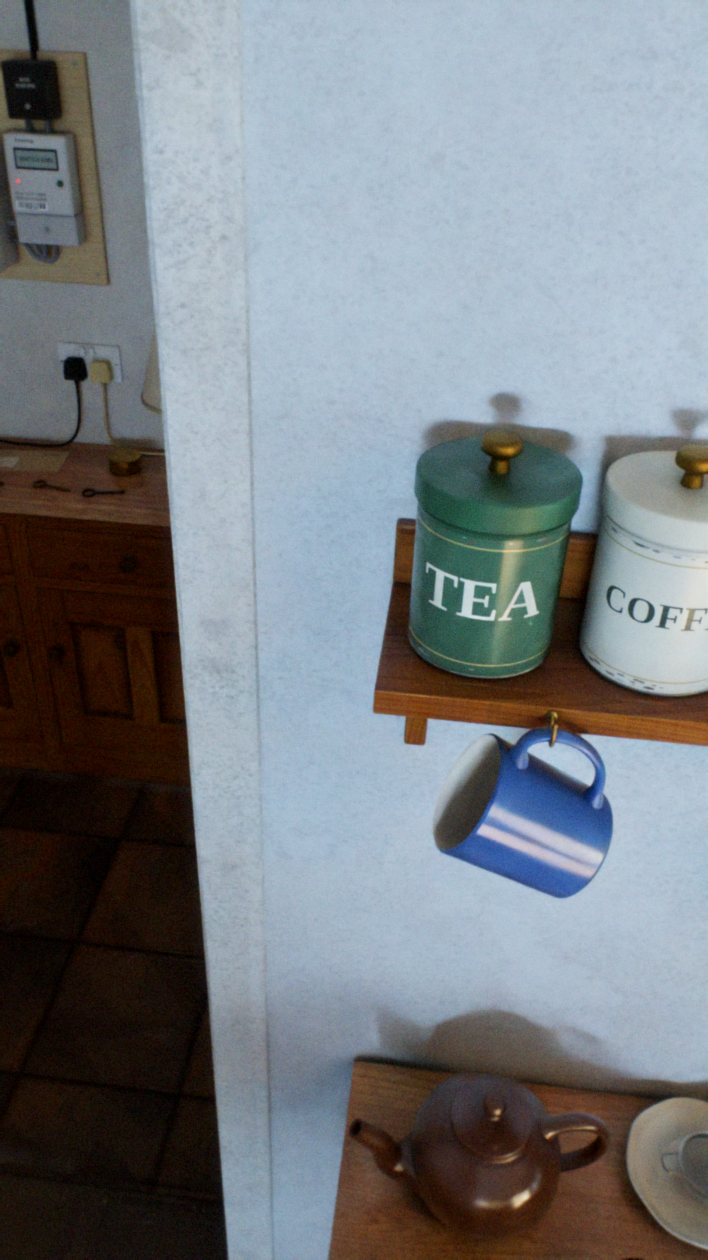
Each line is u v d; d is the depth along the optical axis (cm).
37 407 237.5
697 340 64.5
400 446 71.0
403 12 56.6
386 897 96.9
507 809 62.0
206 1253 165.8
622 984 99.8
